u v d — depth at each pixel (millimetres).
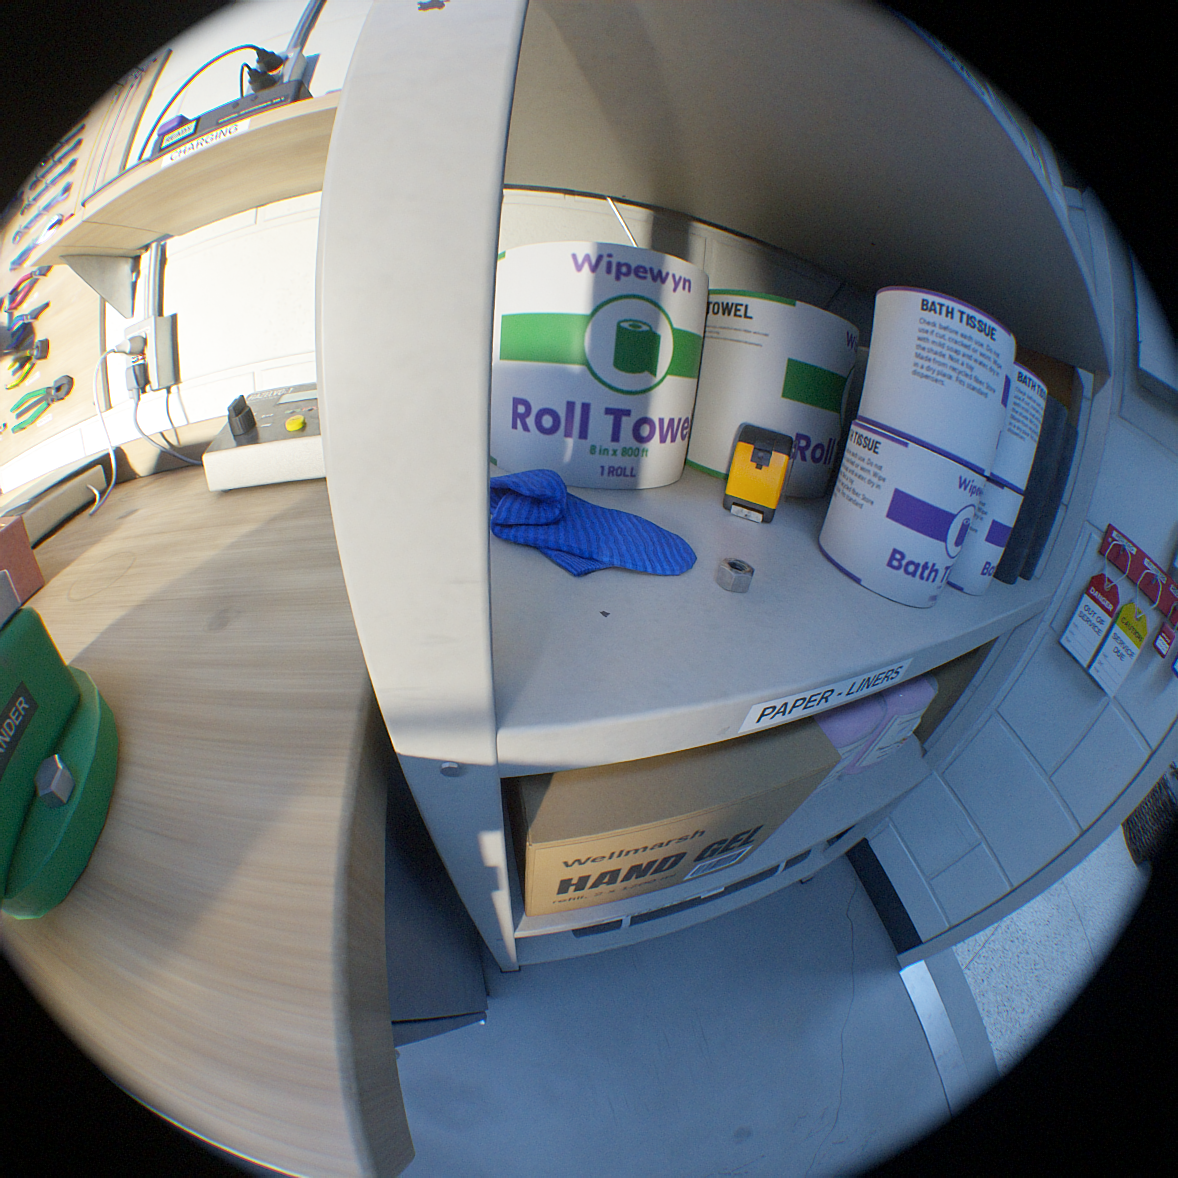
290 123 128
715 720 149
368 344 61
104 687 104
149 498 304
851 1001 416
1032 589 267
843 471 239
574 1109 306
